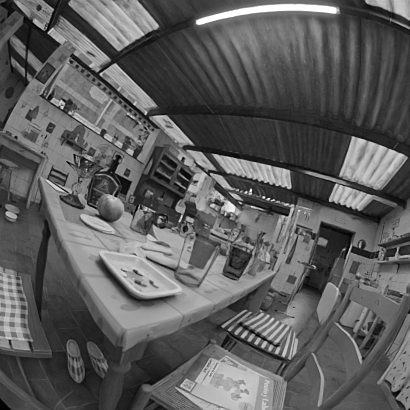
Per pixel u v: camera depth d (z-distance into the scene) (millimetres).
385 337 131
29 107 1468
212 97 2642
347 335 287
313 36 985
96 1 944
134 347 216
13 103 3062
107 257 251
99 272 210
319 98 1674
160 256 413
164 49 1857
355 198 3258
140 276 264
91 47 1878
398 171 1741
